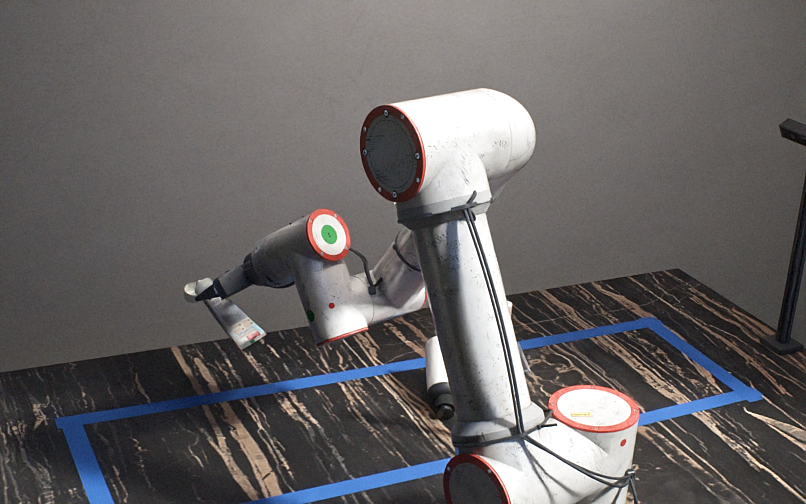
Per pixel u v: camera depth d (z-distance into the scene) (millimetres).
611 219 2491
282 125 2087
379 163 1393
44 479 1658
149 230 2053
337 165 2164
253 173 2098
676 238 2592
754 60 2498
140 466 1706
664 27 2362
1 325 1998
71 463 1701
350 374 2001
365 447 1789
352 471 1726
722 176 2583
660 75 2404
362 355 2067
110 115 1944
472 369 1380
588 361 2084
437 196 1355
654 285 2409
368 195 2216
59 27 1851
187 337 2165
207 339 2184
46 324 2034
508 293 2447
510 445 1370
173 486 1664
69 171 1949
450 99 1393
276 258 1720
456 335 1381
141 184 2014
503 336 1353
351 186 2193
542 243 2436
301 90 2077
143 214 2037
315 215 1688
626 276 2446
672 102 2444
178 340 2159
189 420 1835
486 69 2222
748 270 2730
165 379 1952
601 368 2061
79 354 2083
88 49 1886
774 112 2580
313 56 2062
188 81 1981
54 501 1610
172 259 2093
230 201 2099
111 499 1623
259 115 2061
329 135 2134
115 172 1986
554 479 1395
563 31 2263
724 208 2622
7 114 1868
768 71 2527
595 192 2445
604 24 2297
